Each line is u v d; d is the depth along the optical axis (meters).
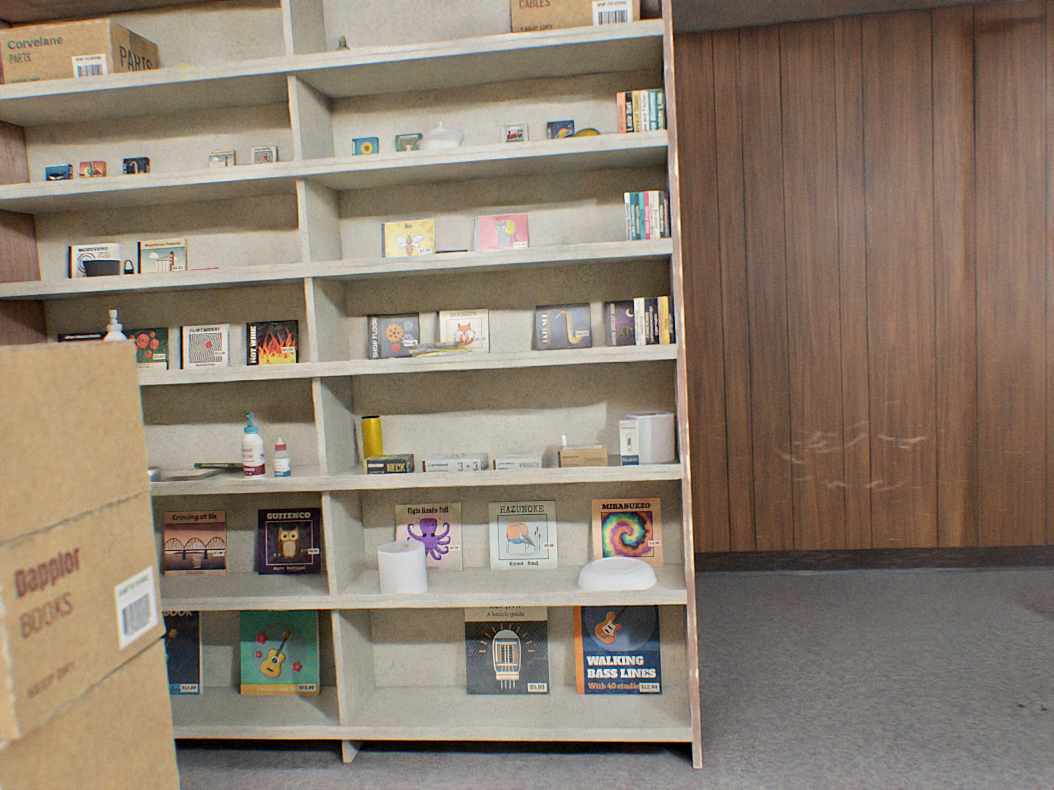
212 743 2.410
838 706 2.415
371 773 2.200
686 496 2.071
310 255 2.139
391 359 2.096
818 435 3.523
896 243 3.410
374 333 2.362
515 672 2.376
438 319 2.340
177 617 2.514
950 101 3.333
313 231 2.166
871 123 3.377
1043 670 2.566
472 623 2.400
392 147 2.322
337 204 2.348
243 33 2.341
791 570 3.589
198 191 2.234
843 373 3.486
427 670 2.462
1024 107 3.303
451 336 2.333
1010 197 3.342
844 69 3.369
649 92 1.973
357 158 2.056
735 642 2.910
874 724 2.302
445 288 2.344
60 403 1.385
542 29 2.002
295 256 2.386
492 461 2.326
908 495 3.503
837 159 3.406
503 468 2.147
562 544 2.376
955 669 2.607
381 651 2.474
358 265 2.083
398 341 2.351
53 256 2.475
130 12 2.374
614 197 2.263
